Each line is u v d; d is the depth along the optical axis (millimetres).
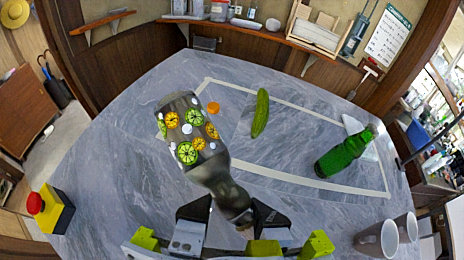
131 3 470
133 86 362
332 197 238
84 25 271
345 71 898
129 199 177
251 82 465
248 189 234
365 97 974
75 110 1140
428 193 421
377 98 837
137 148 242
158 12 700
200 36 1026
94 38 375
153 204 184
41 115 688
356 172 288
